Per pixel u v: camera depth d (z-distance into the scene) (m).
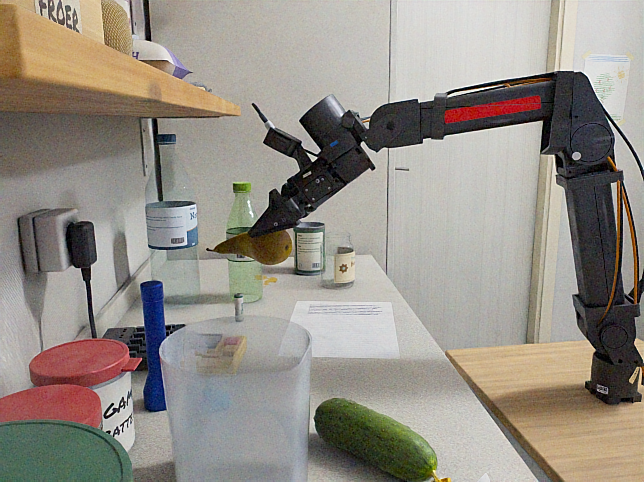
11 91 0.230
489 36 2.446
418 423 0.619
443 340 2.739
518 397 0.792
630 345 0.739
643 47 2.433
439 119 0.730
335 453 0.565
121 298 0.964
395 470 0.508
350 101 1.341
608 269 0.737
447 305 2.702
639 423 0.721
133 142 1.140
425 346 0.830
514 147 2.562
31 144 0.660
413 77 2.456
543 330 2.672
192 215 0.994
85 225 0.647
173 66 0.678
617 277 0.700
